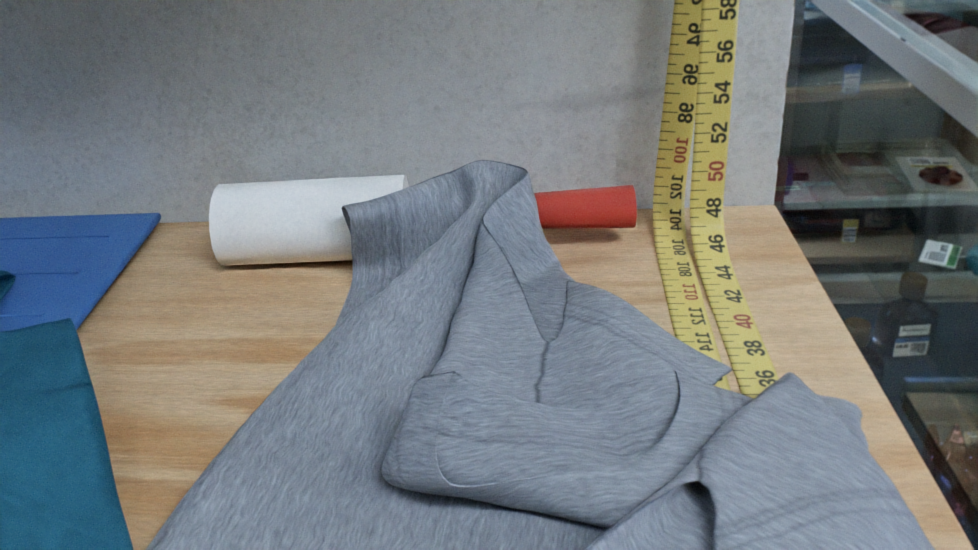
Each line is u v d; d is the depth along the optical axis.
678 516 0.270
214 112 0.495
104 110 0.504
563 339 0.367
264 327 0.416
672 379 0.332
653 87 0.453
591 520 0.280
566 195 0.439
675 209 0.456
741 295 0.396
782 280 0.405
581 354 0.356
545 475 0.288
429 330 0.381
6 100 0.510
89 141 0.514
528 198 0.426
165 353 0.405
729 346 0.365
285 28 0.467
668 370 0.338
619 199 0.433
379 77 0.472
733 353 0.360
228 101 0.491
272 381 0.377
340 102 0.482
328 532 0.293
